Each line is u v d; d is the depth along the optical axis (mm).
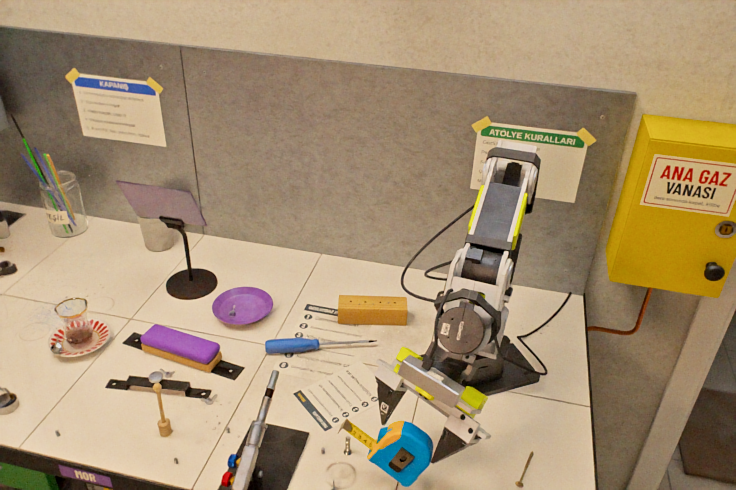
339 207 1443
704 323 1384
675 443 1592
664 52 1134
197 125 1418
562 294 1420
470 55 1216
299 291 1399
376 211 1426
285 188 1451
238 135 1407
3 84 1482
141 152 1492
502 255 931
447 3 1176
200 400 1111
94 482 1017
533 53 1187
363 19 1227
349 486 990
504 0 1151
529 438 1080
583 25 1142
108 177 1553
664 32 1117
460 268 929
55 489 1184
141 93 1407
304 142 1378
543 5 1140
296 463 1013
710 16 1088
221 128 1408
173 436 1059
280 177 1438
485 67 1221
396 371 971
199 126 1418
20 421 1075
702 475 1961
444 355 918
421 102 1270
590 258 1363
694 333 1403
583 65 1177
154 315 1316
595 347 1500
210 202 1521
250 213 1510
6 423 1071
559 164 1268
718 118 1171
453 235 1412
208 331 1280
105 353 1218
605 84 1186
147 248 1511
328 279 1439
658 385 1514
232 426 1081
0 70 1464
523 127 1246
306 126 1357
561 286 1416
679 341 1438
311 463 1023
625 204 1220
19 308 1321
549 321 1340
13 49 1426
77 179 1579
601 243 1356
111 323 1291
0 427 1064
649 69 1154
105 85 1417
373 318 1302
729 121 1169
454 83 1235
